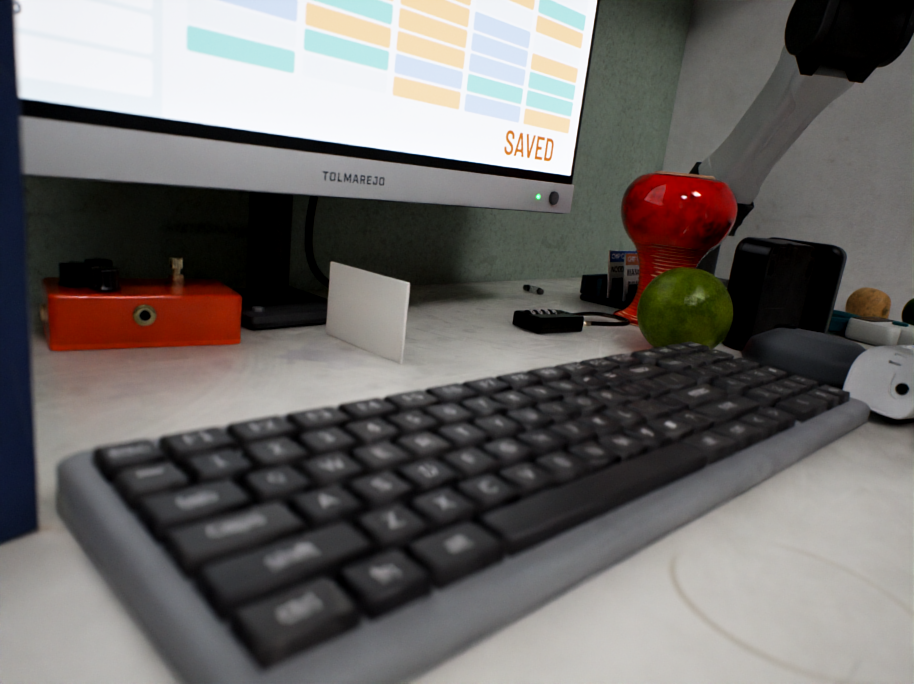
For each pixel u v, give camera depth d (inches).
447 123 20.35
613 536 9.07
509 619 7.67
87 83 13.34
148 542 7.45
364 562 7.28
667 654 7.61
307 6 16.21
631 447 11.46
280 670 5.98
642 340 24.28
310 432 10.18
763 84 39.38
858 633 8.40
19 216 7.49
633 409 13.47
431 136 20.03
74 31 12.96
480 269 33.86
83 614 7.19
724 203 24.94
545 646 7.51
